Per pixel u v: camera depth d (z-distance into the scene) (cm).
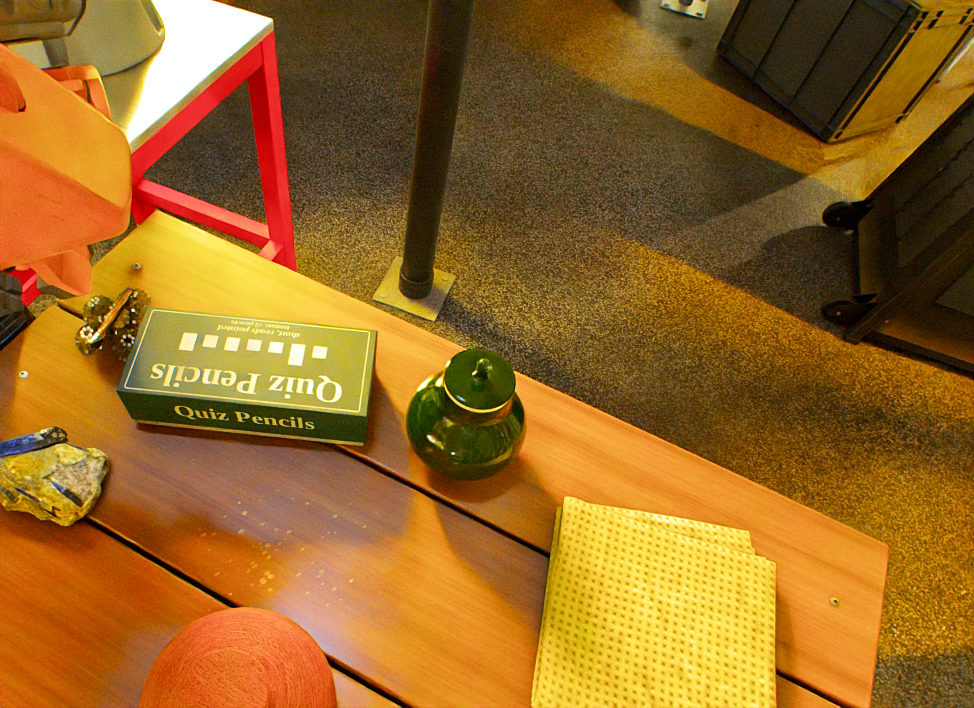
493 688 39.0
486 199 173.8
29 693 37.1
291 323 46.4
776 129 201.3
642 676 38.7
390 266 157.6
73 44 80.4
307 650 36.7
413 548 43.2
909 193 153.8
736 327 156.1
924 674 115.7
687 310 157.9
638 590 41.5
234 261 55.3
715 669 39.2
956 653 118.1
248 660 33.7
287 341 45.5
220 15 94.1
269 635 35.8
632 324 154.2
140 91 83.2
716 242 171.5
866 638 42.0
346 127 186.1
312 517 43.8
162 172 171.0
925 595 123.6
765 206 181.0
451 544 43.5
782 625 42.1
